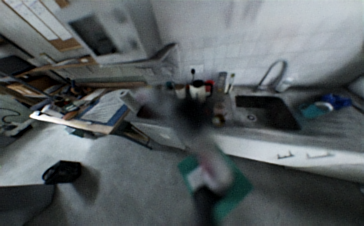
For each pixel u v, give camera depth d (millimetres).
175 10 369
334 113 579
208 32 401
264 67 717
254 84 853
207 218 137
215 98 853
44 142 2119
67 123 1012
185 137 92
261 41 597
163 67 926
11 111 2488
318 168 829
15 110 2539
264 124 773
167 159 1395
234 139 739
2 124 2393
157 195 1133
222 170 188
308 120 579
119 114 952
